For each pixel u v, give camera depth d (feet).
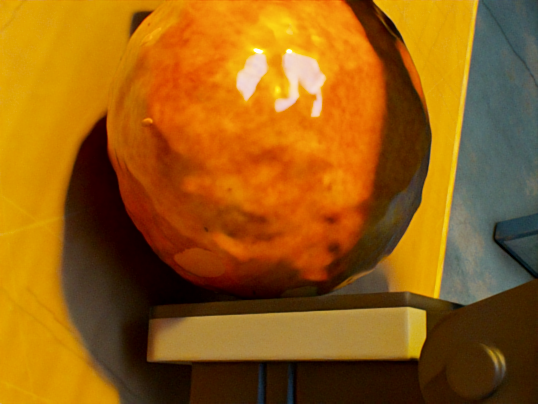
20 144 0.345
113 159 0.335
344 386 0.293
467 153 5.722
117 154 0.325
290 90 0.295
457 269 5.313
